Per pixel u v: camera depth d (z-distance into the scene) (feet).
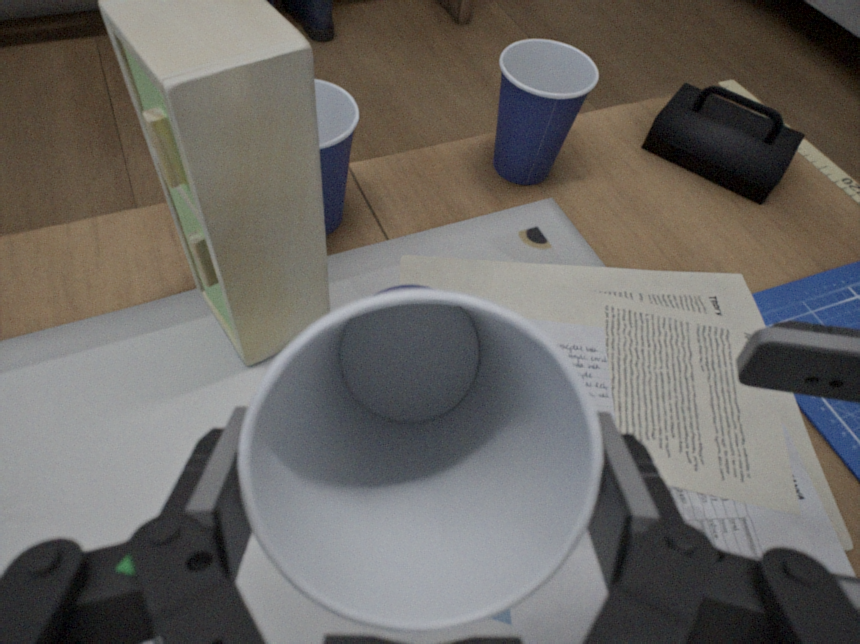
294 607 1.051
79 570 0.338
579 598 1.098
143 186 4.440
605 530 0.422
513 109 1.570
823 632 0.310
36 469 1.150
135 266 1.461
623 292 1.546
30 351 1.296
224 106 0.832
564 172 1.817
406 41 5.937
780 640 0.342
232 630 0.286
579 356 1.412
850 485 1.289
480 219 1.659
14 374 1.261
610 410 1.331
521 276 1.530
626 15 6.656
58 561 0.339
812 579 0.333
